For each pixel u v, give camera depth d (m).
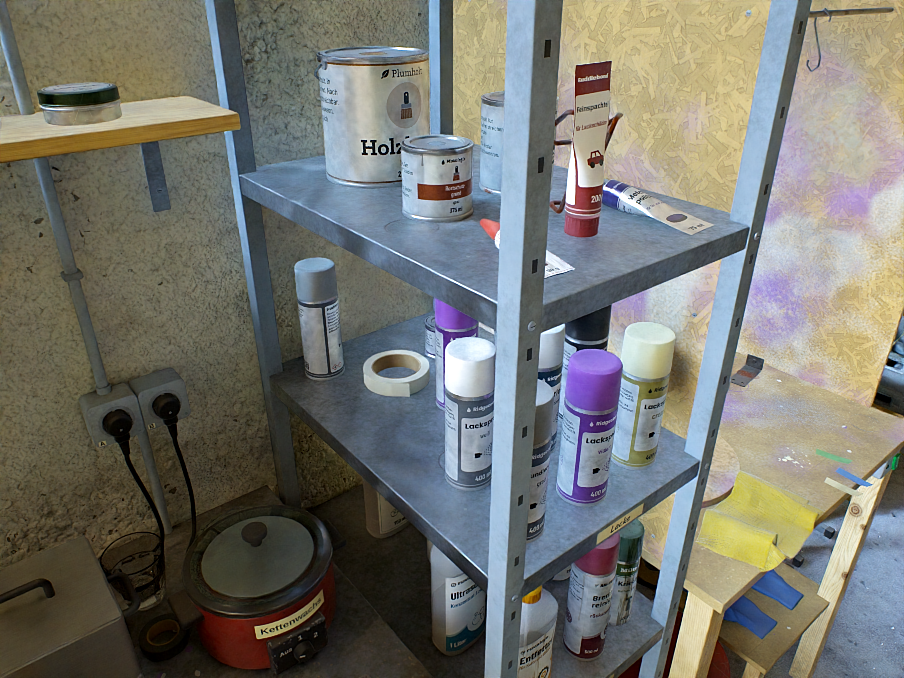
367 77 0.864
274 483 1.296
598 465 0.847
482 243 0.745
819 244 1.532
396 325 1.320
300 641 0.907
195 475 1.183
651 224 0.801
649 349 0.854
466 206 0.816
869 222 1.436
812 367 1.631
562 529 0.840
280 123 1.045
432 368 1.179
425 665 1.057
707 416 0.926
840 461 1.382
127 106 0.868
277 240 1.115
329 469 1.373
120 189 0.936
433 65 1.154
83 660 0.779
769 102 0.738
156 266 1.008
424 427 1.027
